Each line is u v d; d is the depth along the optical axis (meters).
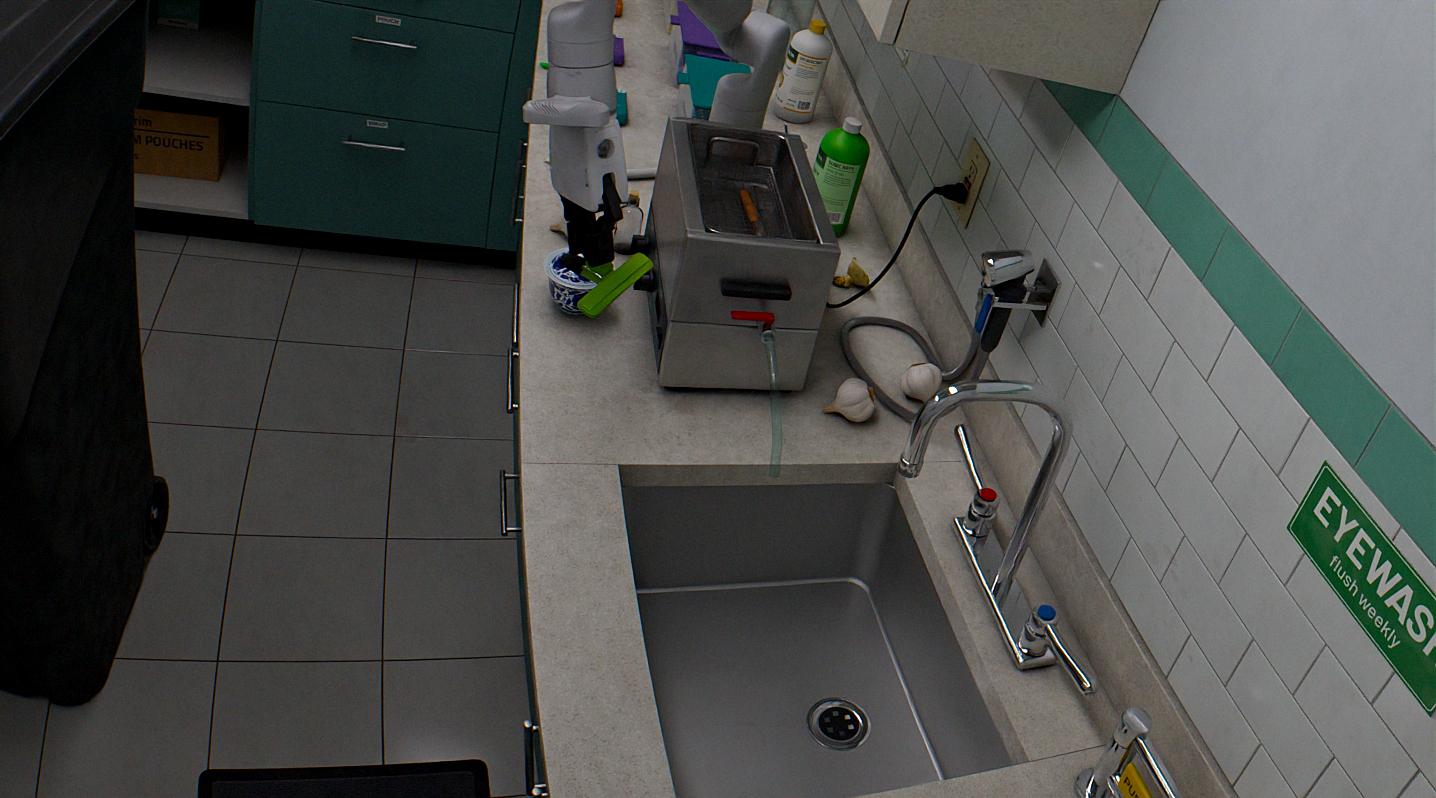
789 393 1.357
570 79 0.934
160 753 0.992
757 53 1.571
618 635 0.911
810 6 2.377
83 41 0.760
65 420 0.872
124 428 1.069
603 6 0.932
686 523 1.200
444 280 2.204
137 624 1.106
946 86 1.715
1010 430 1.409
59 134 0.764
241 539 1.366
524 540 0.933
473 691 1.465
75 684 0.917
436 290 2.162
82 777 0.863
